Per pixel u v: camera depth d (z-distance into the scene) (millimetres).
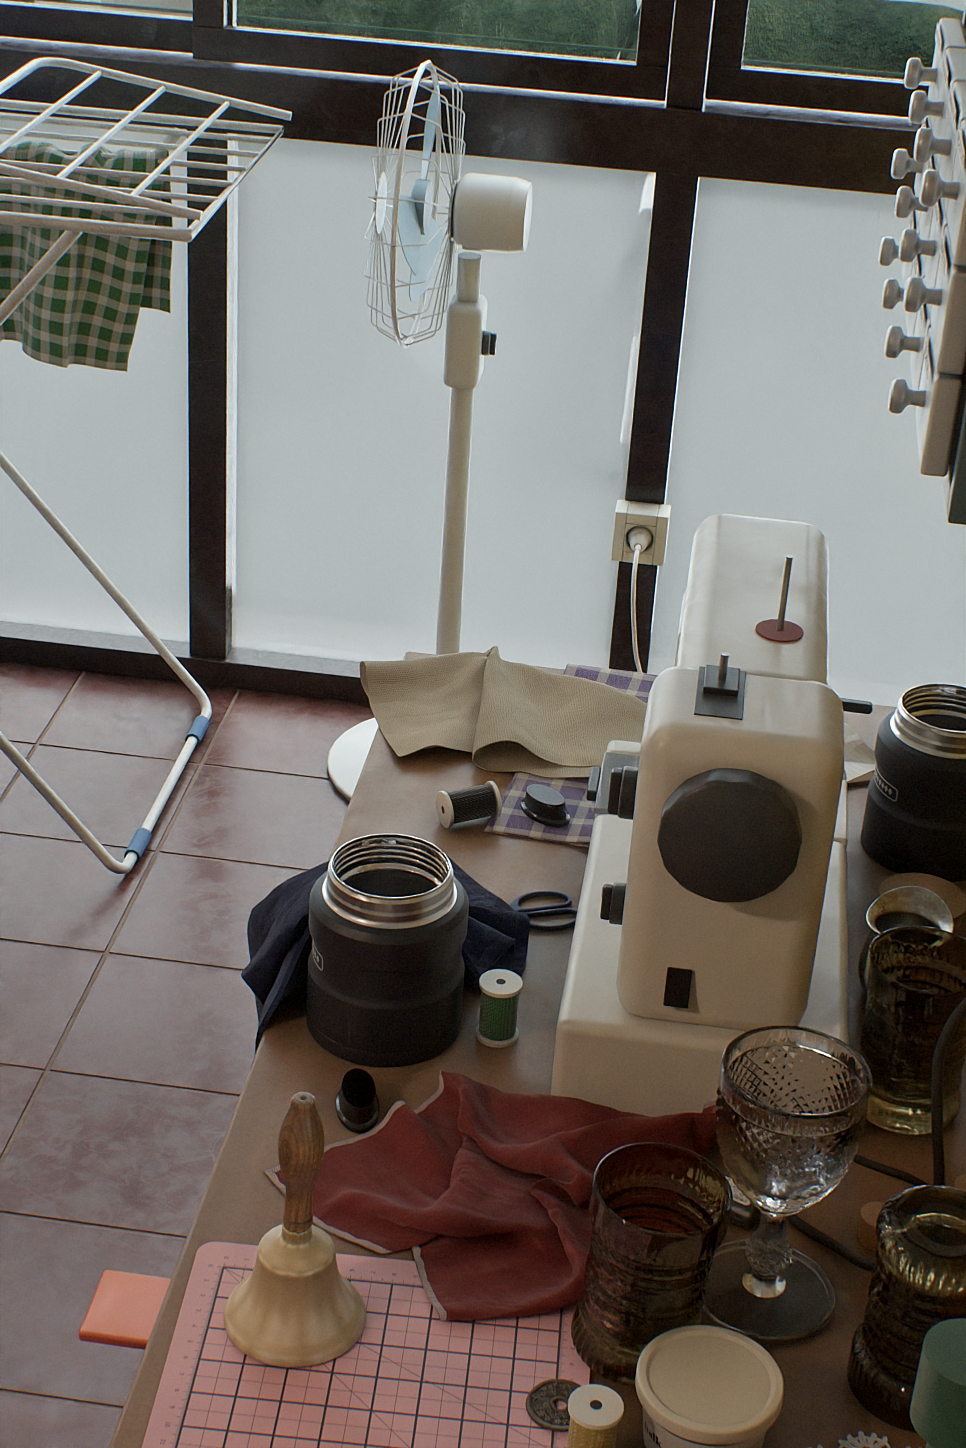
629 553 3364
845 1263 1384
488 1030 1554
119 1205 2517
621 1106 1484
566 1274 1353
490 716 1922
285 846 3199
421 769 1889
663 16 3056
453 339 3055
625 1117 1440
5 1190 2528
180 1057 2759
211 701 3565
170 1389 1258
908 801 1759
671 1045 1456
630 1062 1466
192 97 3073
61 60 3068
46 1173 2557
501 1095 1492
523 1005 1602
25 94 3205
